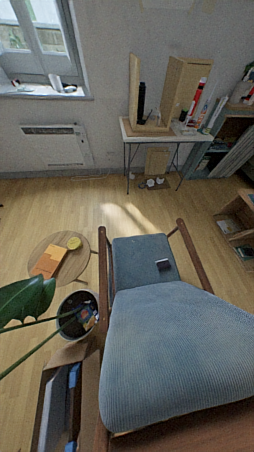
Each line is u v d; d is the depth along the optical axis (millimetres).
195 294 448
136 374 193
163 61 909
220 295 1024
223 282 1080
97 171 1707
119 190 1613
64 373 654
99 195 1546
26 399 691
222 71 1000
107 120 1192
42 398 553
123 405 172
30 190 1525
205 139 1019
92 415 545
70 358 621
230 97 1082
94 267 1085
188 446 162
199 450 158
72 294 752
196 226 1379
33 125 1095
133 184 1690
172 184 1736
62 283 568
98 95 1024
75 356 629
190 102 1107
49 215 1346
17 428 641
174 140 989
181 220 700
